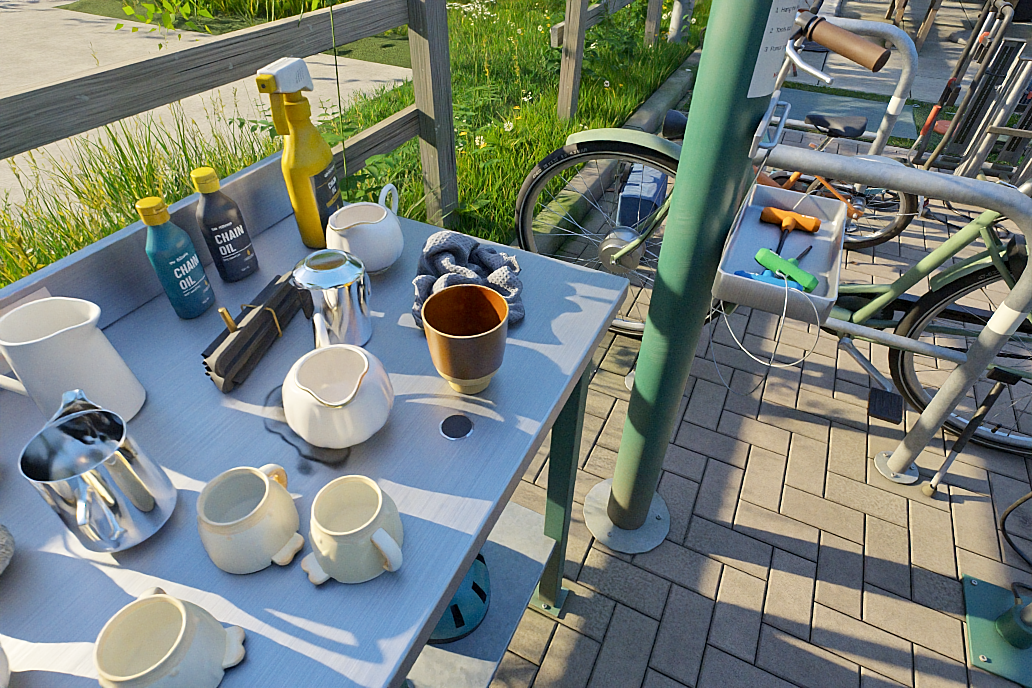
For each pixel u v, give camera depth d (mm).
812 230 908
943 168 2840
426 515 462
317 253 578
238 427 528
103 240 610
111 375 506
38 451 401
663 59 3765
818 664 1180
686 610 1259
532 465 1549
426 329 509
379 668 376
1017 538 1403
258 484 452
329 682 369
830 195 2332
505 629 951
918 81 4172
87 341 481
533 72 3689
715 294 783
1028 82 2305
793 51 910
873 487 1510
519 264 739
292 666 376
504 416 543
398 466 498
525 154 2840
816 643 1213
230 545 401
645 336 1035
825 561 1351
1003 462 1577
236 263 688
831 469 1552
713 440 1621
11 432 520
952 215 2644
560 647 1199
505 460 504
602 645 1205
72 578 419
